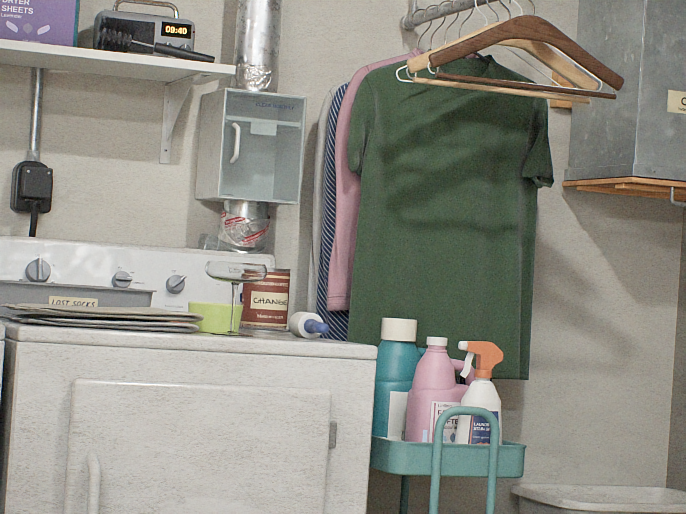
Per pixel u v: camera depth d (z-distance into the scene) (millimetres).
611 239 4354
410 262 3776
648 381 4394
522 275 3892
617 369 4362
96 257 3747
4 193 3819
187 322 3554
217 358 3195
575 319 4319
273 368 3234
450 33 4195
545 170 3871
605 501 4275
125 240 3915
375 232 3756
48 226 3854
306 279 4068
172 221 3954
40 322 3156
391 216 3762
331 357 3276
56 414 3091
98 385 3081
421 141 3780
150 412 3114
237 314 3427
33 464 3077
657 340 4402
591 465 4338
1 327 3060
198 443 3146
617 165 4024
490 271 3851
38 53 3549
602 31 4148
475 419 3429
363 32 4115
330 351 3271
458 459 3369
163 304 3771
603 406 4348
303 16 4062
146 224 3932
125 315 3215
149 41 3795
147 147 3932
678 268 4422
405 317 3772
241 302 3838
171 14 3950
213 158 3844
